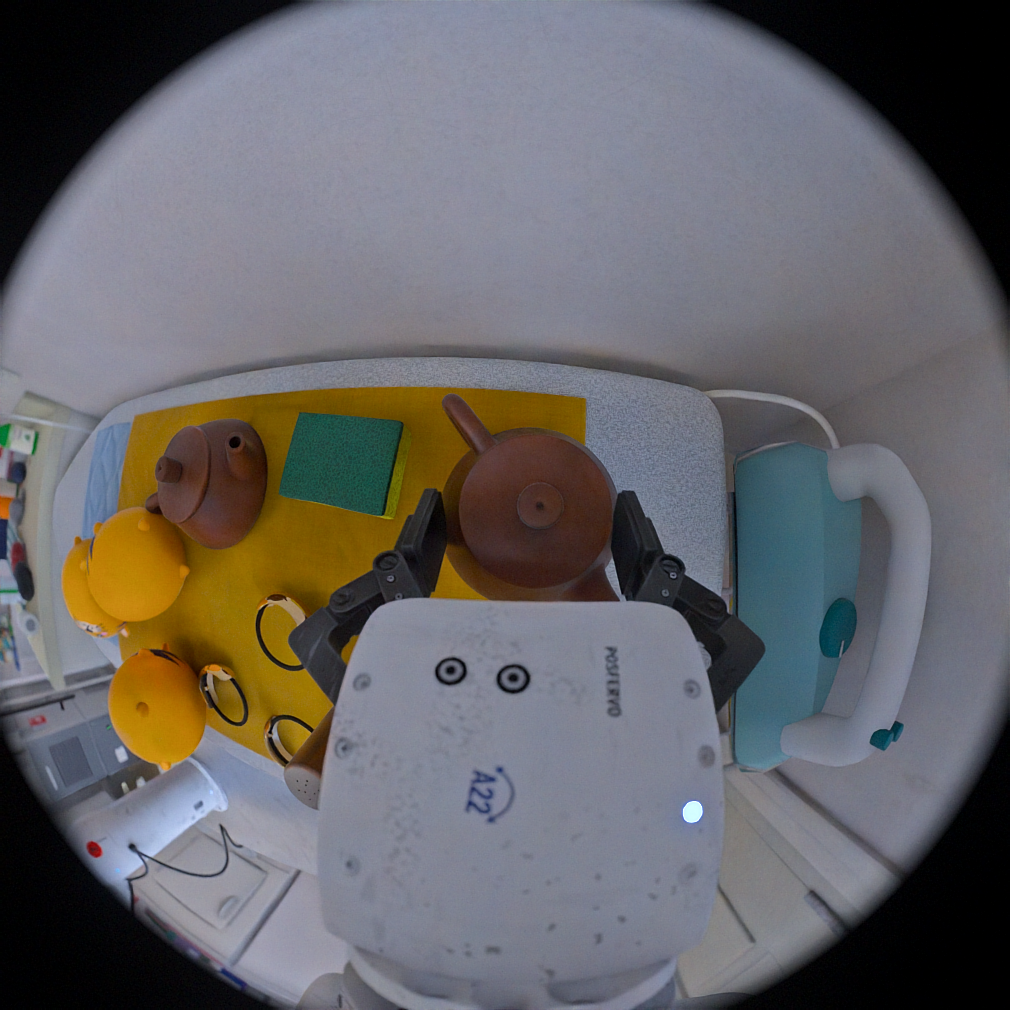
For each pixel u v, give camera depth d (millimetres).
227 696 188
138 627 195
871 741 66
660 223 111
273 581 198
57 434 223
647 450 203
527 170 94
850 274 80
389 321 225
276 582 198
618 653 73
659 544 123
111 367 192
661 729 56
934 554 95
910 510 78
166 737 109
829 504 139
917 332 76
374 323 226
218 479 156
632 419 205
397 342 256
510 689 67
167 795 171
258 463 182
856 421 186
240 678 190
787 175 52
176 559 172
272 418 211
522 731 58
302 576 198
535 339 243
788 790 165
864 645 154
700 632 98
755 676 172
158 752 99
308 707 188
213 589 198
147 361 211
